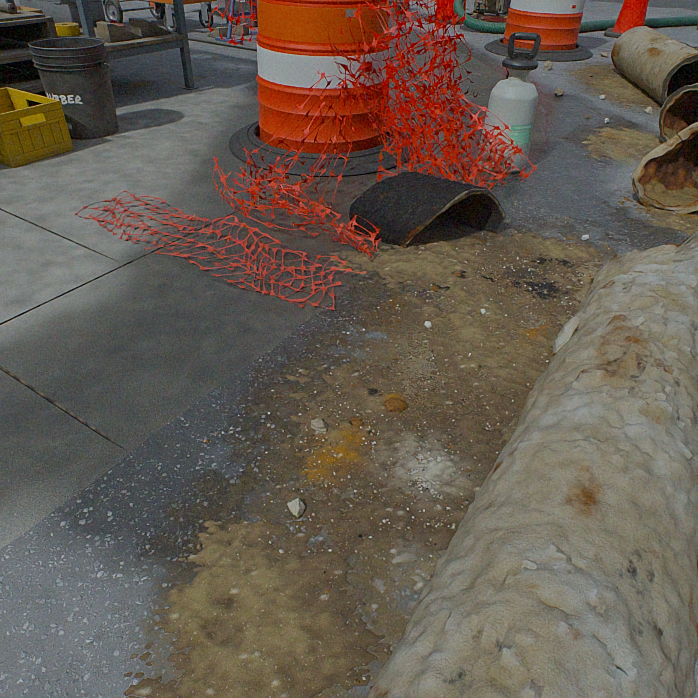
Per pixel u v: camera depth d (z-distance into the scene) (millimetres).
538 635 526
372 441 1120
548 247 1801
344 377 1273
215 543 926
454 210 1919
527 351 1362
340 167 2264
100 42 2494
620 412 785
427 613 608
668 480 702
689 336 937
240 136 2514
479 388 1254
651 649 543
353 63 2159
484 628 539
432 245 1792
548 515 653
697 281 1091
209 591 858
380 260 1707
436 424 1163
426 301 1536
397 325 1444
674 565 639
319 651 795
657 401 789
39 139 2284
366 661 789
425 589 679
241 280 1594
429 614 599
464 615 569
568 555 602
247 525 958
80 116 2466
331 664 780
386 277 1631
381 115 1985
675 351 908
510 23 4399
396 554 924
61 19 3195
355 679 770
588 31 5470
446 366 1313
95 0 3229
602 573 590
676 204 2045
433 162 1964
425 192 1721
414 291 1576
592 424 772
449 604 596
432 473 1056
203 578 877
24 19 2527
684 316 975
